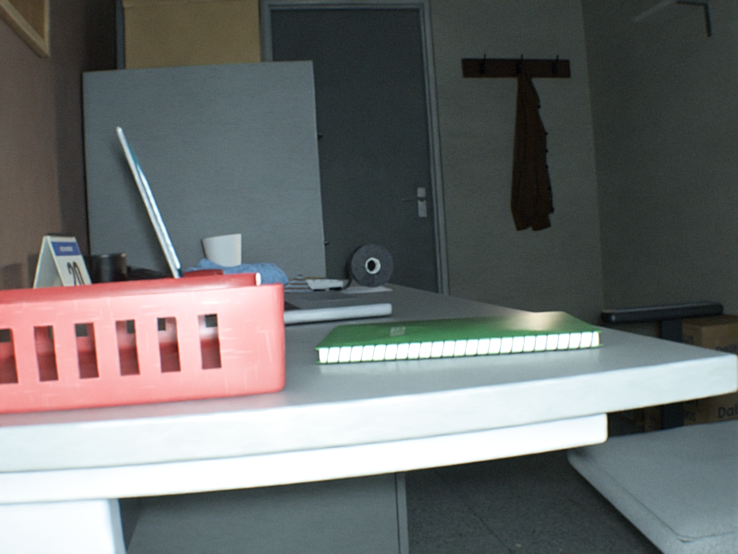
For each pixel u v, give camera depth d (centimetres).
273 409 39.2
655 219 324.2
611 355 48.1
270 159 193.5
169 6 195.4
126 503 121.1
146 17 194.6
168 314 41.6
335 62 360.2
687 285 302.3
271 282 141.7
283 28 355.2
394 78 365.6
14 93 124.3
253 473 42.5
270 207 193.8
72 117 173.5
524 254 371.8
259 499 136.8
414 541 193.6
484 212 367.4
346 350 53.0
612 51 348.0
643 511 89.0
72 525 41.1
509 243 370.2
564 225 375.3
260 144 192.9
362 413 39.9
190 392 42.1
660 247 321.7
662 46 304.3
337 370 50.1
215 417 38.6
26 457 36.8
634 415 290.7
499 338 52.1
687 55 286.8
